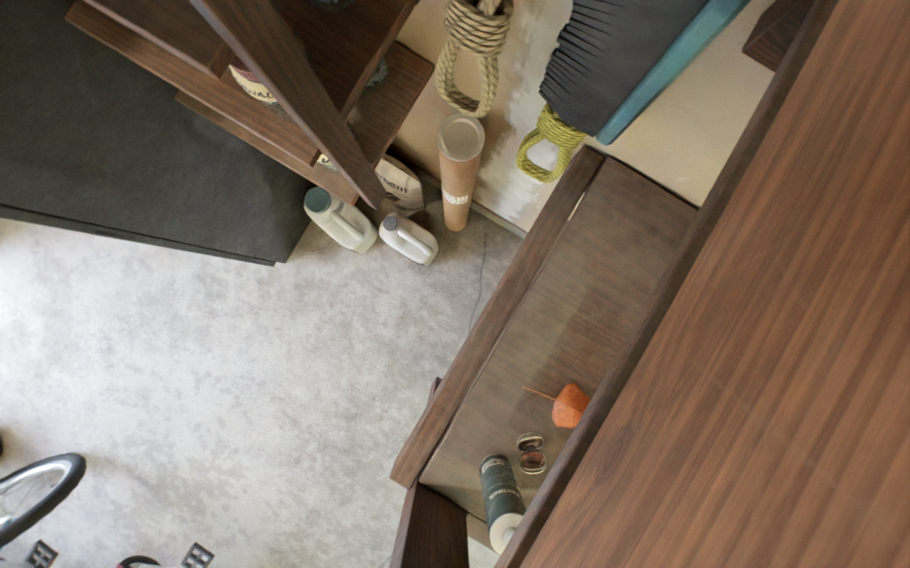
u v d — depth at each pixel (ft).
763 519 0.318
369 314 5.842
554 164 3.108
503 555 0.891
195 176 3.303
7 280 5.806
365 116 2.672
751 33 1.234
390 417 5.805
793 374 0.365
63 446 5.749
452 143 2.898
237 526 5.742
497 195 4.645
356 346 5.828
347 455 5.784
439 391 2.525
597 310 2.487
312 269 5.852
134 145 2.644
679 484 0.420
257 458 5.771
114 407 5.772
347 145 1.945
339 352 5.823
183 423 5.775
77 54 2.057
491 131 3.189
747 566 0.309
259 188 4.236
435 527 2.091
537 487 2.455
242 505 5.751
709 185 2.256
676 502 0.410
